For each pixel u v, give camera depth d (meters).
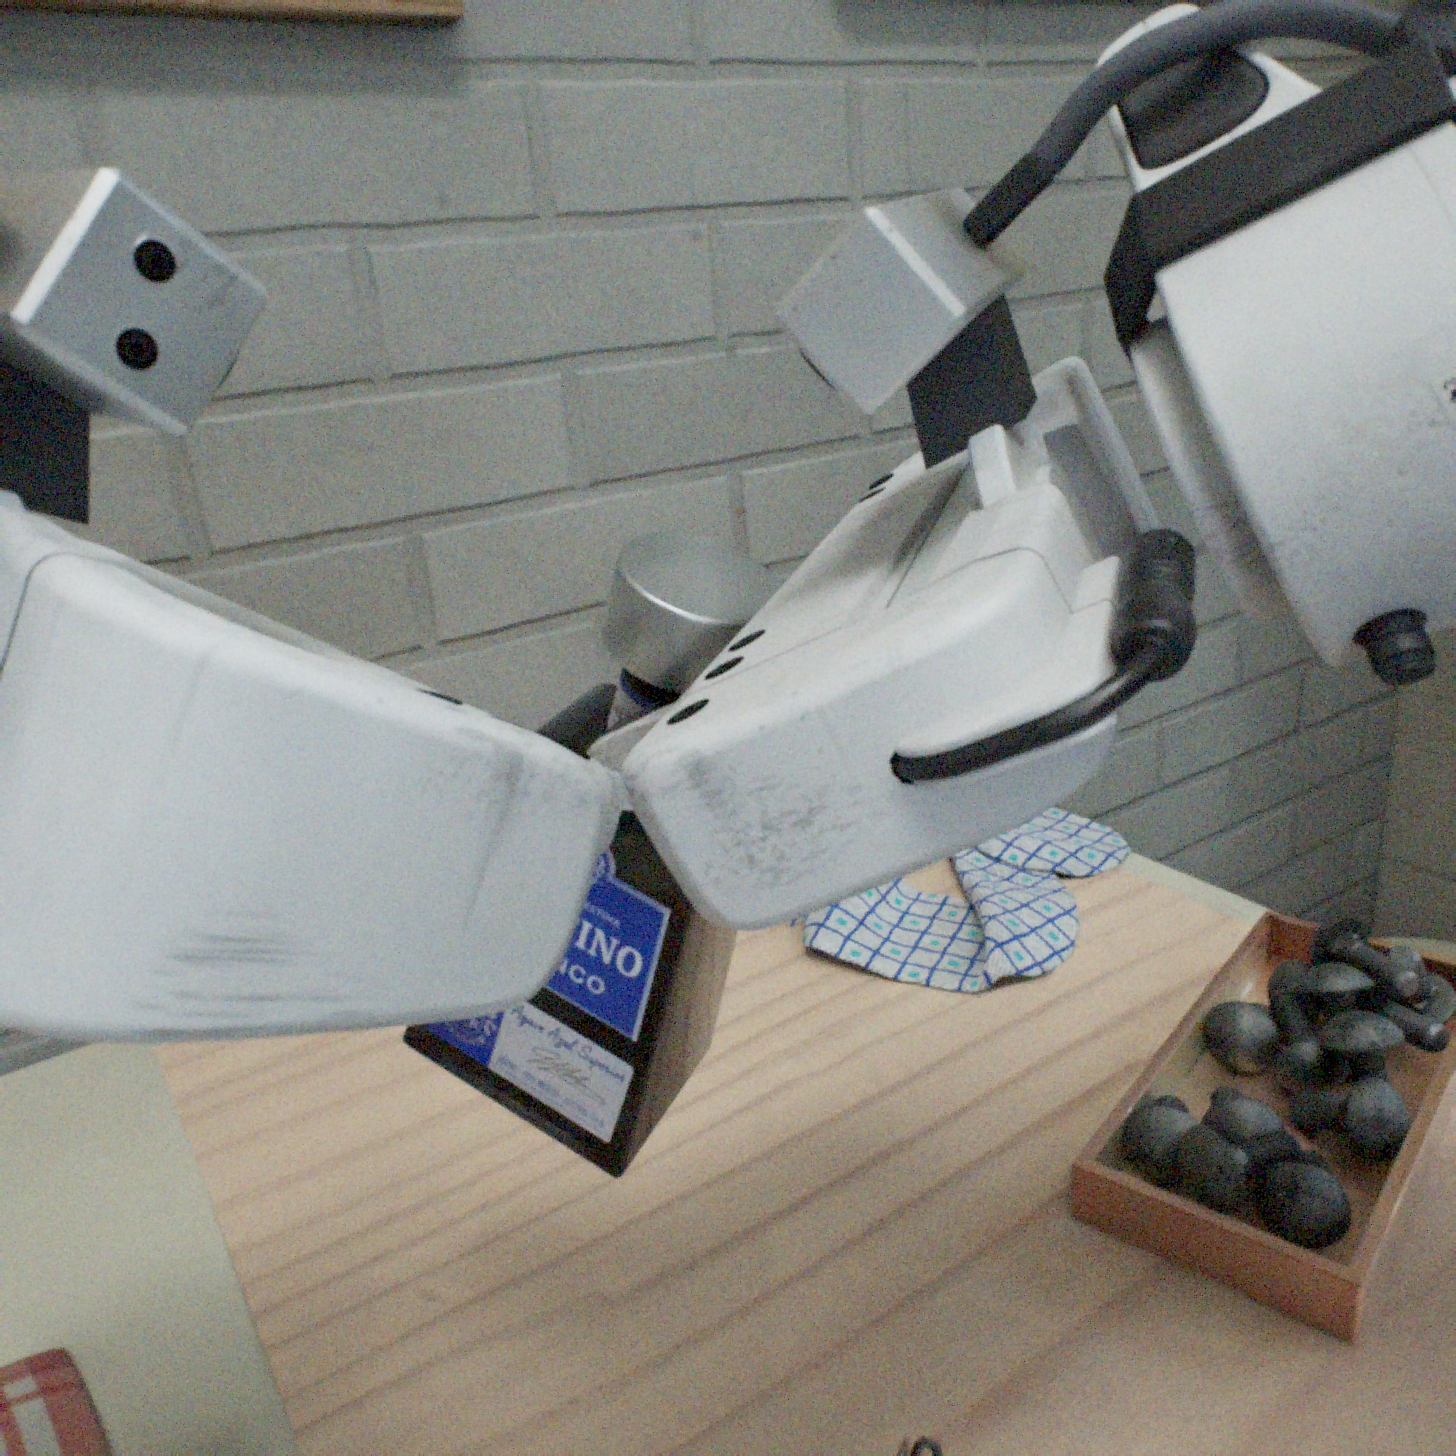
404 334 0.657
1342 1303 0.411
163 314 0.164
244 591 0.646
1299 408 0.194
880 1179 0.503
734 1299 0.452
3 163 0.546
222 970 0.140
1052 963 0.634
